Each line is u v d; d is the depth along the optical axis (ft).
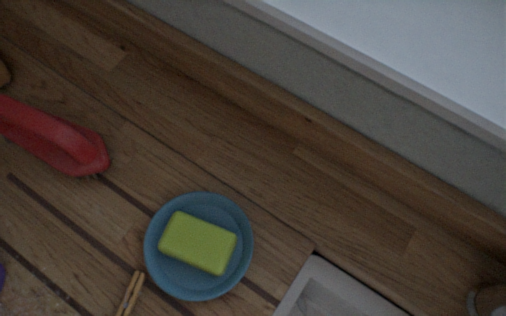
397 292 1.426
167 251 1.375
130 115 1.701
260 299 1.413
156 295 1.414
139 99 1.732
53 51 1.832
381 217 1.535
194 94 1.745
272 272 1.450
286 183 1.586
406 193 1.462
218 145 1.649
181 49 1.600
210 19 1.417
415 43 0.993
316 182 1.589
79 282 1.428
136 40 1.797
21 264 1.449
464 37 1.003
